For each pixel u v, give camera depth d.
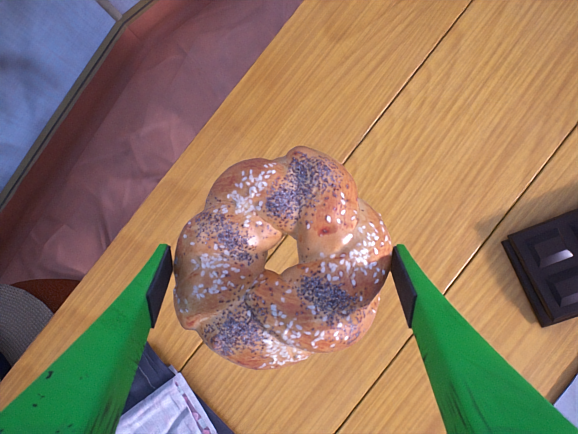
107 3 1.113
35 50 1.027
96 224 1.212
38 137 1.155
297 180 0.188
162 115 1.230
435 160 0.360
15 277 1.236
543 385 0.317
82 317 0.400
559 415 0.120
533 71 0.357
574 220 0.320
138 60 1.275
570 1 0.360
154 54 1.270
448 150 0.360
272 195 0.183
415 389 0.334
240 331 0.184
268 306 0.182
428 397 0.331
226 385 0.363
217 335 0.187
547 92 0.352
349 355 0.348
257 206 0.185
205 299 0.184
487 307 0.333
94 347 0.140
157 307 0.176
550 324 0.319
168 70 1.251
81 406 0.121
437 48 0.376
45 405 0.121
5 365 0.785
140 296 0.163
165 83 1.246
